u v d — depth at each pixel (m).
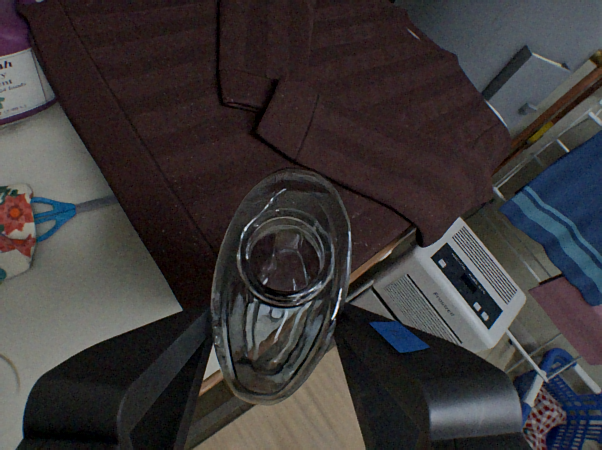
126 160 0.377
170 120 0.415
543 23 0.683
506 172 1.394
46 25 0.417
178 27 0.502
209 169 0.398
